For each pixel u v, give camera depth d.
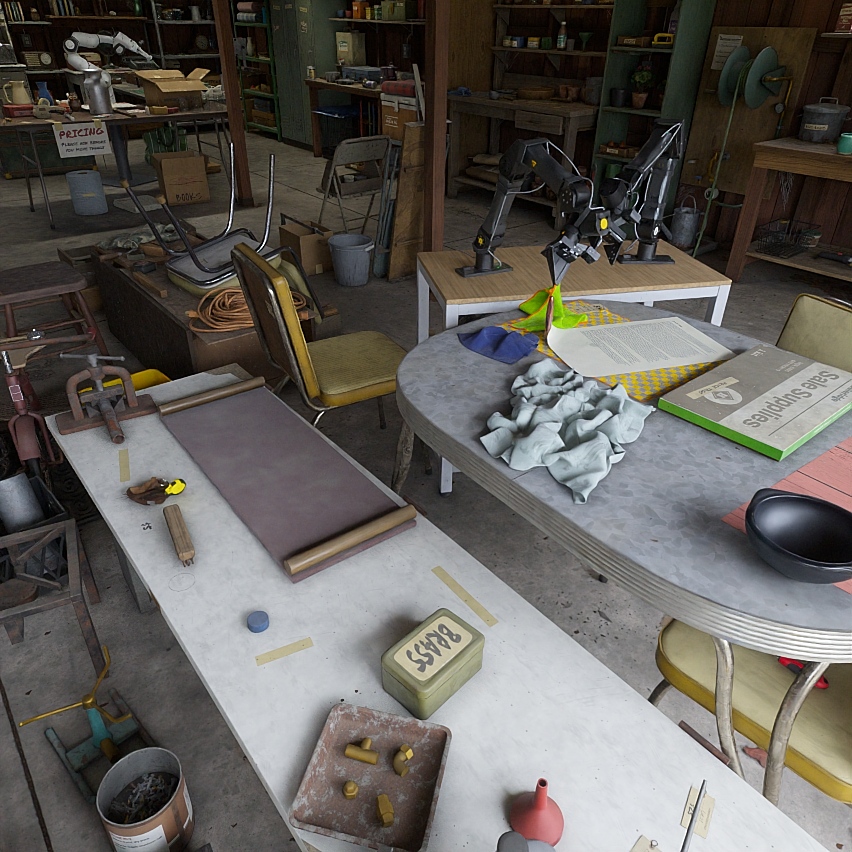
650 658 1.873
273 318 2.147
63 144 5.073
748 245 4.308
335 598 1.442
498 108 5.514
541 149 1.957
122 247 3.379
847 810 1.536
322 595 1.449
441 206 4.000
